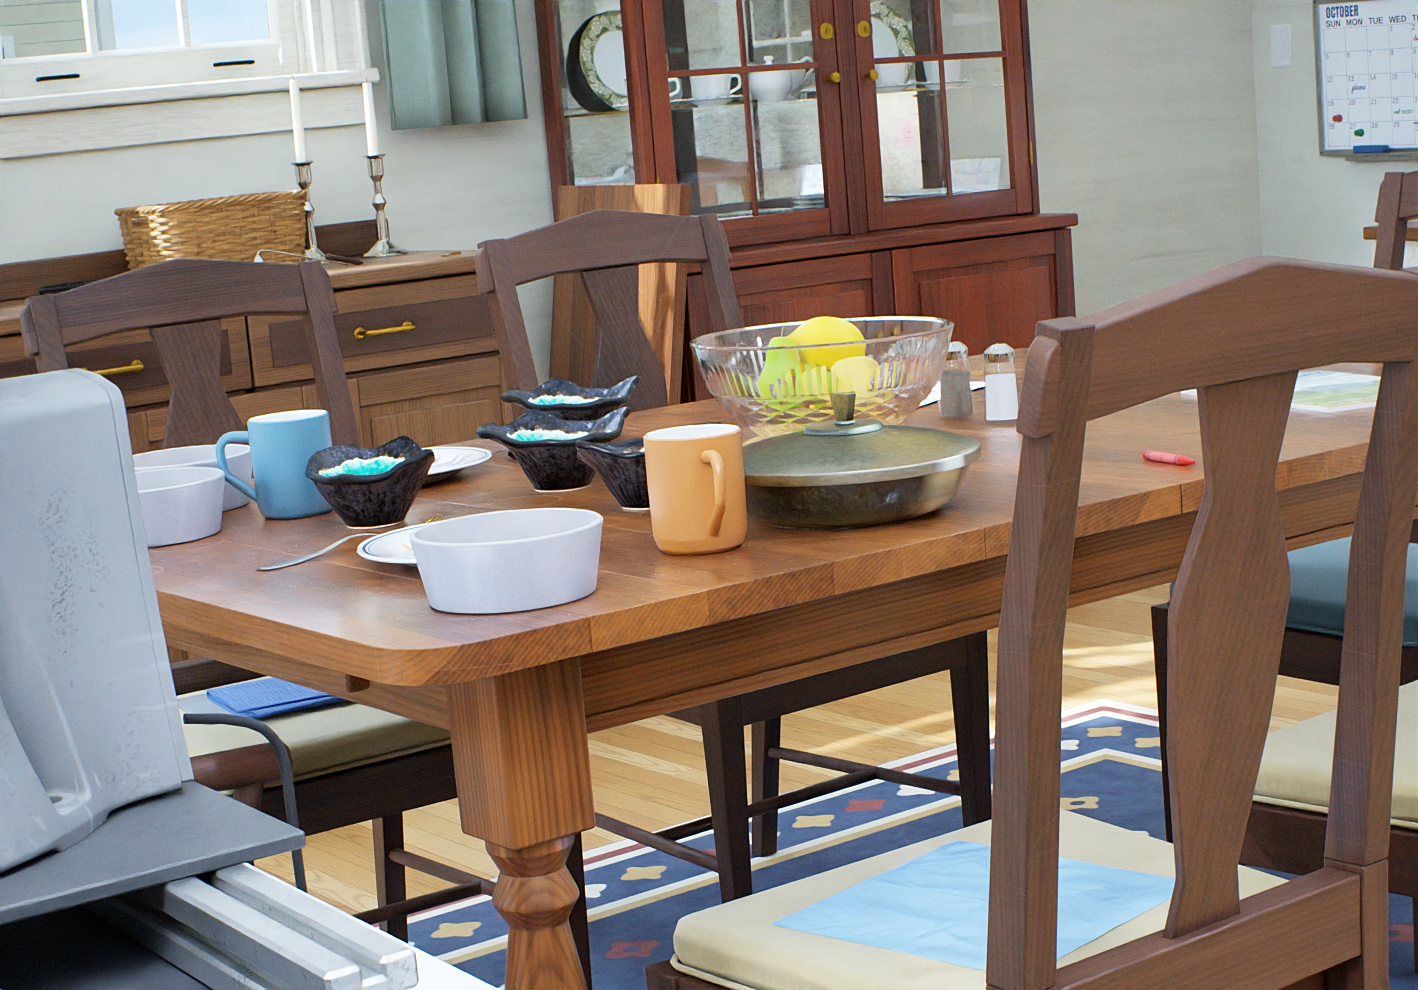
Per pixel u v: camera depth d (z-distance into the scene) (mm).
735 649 1997
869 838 3745
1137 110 6205
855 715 4514
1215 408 1645
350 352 4342
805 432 2121
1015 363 3210
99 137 4497
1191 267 6411
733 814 3050
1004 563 2172
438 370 4463
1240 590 1718
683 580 1906
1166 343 1582
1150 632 4993
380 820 3248
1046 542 1577
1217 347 1614
